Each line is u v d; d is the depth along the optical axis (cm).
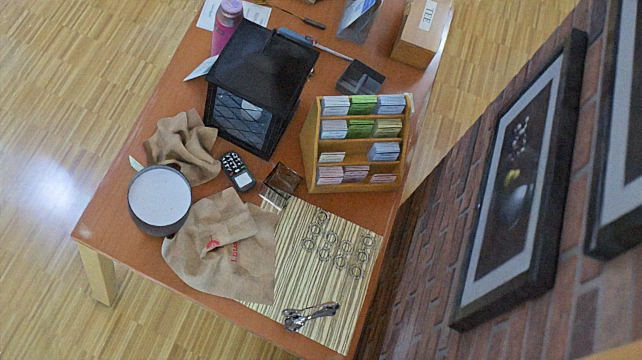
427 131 269.3
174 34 298.7
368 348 172.9
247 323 158.0
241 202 174.1
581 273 80.2
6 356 220.1
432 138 267.4
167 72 200.3
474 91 280.4
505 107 130.8
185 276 163.5
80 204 251.8
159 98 195.0
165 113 192.0
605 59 92.1
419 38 194.7
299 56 168.7
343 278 164.0
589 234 76.5
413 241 172.9
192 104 193.8
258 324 157.8
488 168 126.7
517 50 292.7
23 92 281.1
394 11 213.7
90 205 175.7
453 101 277.6
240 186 176.9
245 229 167.2
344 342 155.1
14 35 298.6
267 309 159.7
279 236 170.4
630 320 66.8
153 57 291.4
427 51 193.1
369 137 174.4
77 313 228.3
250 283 162.8
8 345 222.1
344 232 170.9
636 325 64.7
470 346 105.3
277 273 164.8
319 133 171.0
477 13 305.0
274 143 182.3
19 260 239.2
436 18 199.0
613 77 88.0
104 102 278.1
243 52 163.8
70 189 255.3
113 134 269.3
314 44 203.8
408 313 149.1
